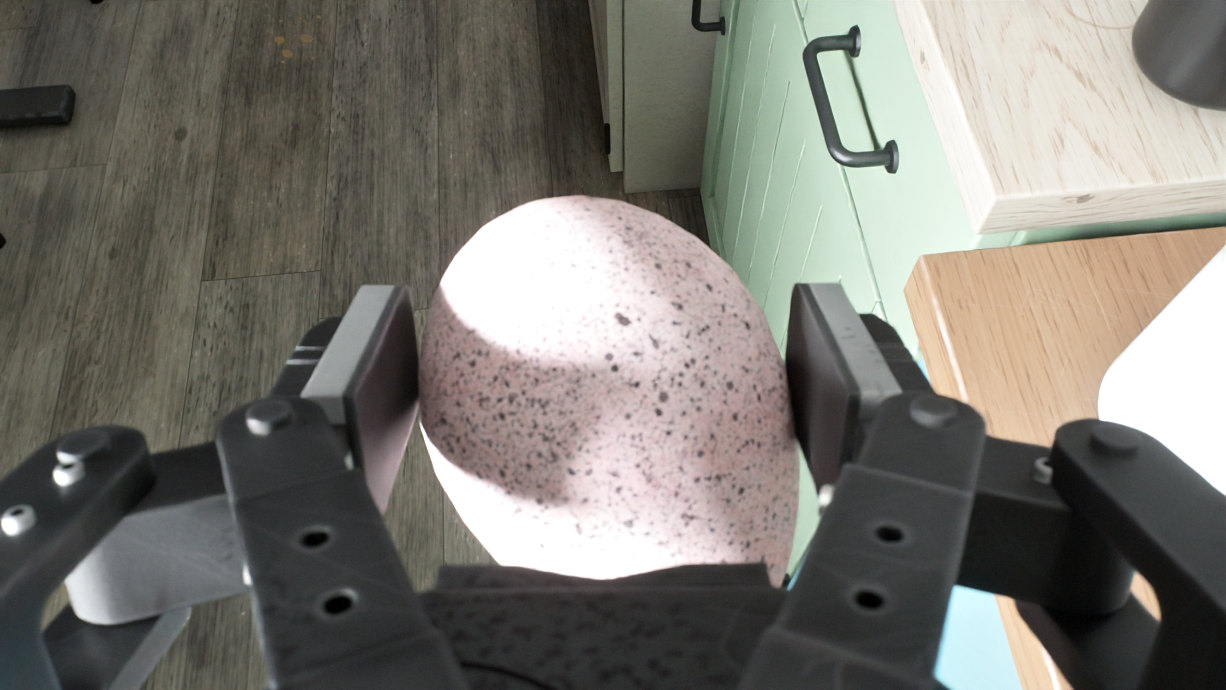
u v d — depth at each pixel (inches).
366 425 4.75
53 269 57.04
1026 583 4.23
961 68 18.06
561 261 5.27
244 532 3.24
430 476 50.13
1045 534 4.09
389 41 66.10
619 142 55.12
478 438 5.24
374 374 4.92
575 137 61.53
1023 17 18.71
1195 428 12.32
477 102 63.16
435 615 3.21
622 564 5.22
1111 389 14.12
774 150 36.59
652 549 5.18
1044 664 12.78
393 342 5.37
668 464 5.06
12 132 62.48
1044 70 18.00
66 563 3.57
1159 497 3.73
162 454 4.36
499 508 5.32
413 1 68.05
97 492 3.77
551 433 5.03
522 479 5.15
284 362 53.65
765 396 5.44
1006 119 17.41
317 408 4.35
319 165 60.70
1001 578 4.26
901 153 22.22
